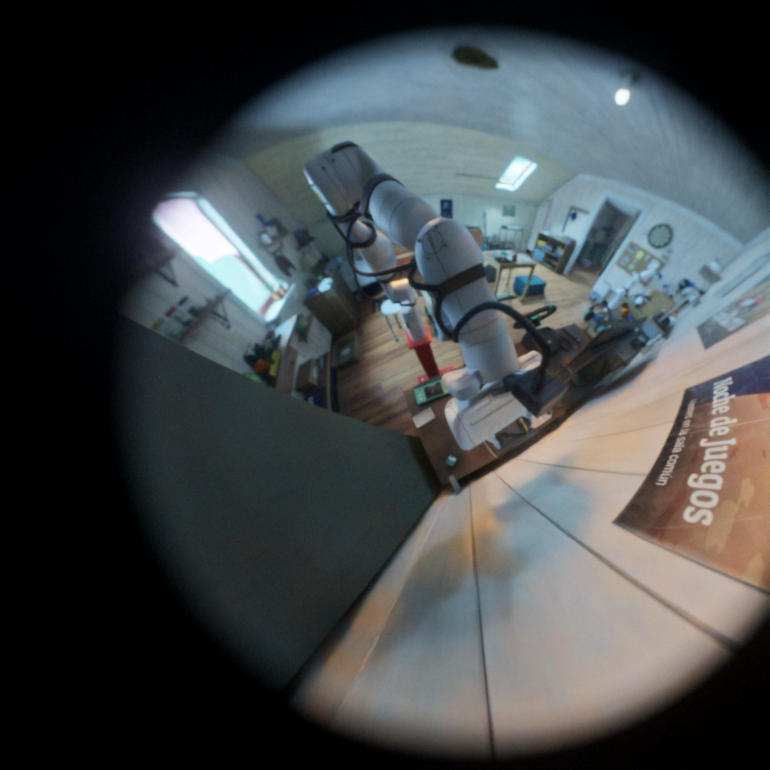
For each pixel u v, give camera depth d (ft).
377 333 5.543
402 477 1.187
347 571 0.267
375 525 0.564
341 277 4.625
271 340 1.576
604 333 1.084
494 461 2.410
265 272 1.612
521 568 0.284
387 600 0.249
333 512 0.393
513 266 4.721
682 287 3.087
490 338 0.515
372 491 0.717
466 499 1.199
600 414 1.229
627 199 2.865
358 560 0.339
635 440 0.503
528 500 0.685
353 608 0.197
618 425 0.766
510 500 0.791
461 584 0.293
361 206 0.314
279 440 0.313
